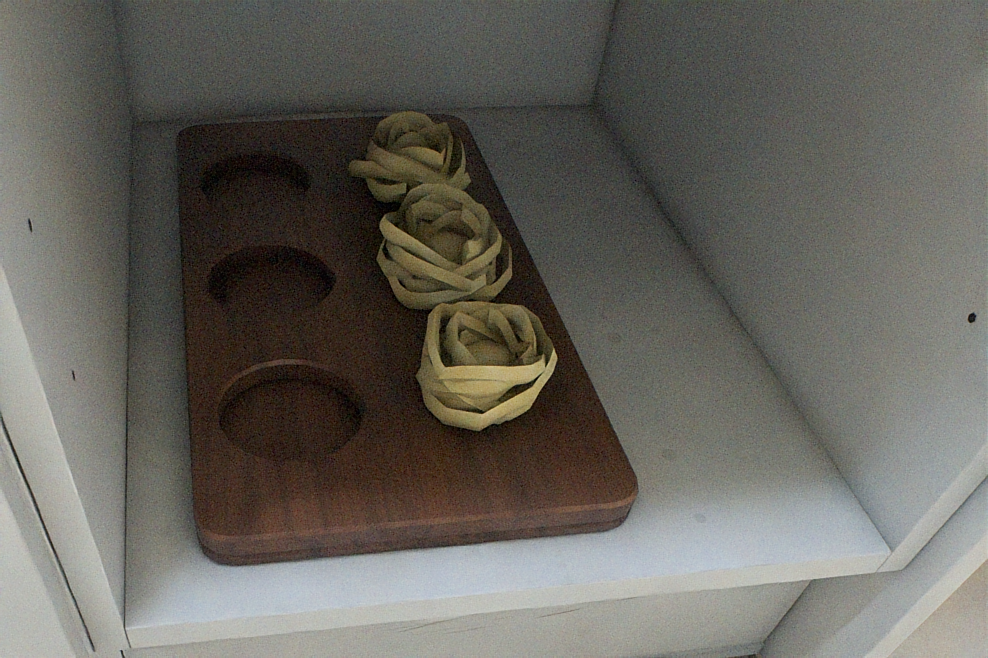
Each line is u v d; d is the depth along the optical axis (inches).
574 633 21.74
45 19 13.65
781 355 20.42
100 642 16.16
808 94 18.32
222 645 19.92
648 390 20.23
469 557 17.11
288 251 22.10
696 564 17.15
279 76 26.95
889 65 15.96
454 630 20.80
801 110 18.62
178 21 25.23
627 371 20.62
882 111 16.30
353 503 16.70
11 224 10.25
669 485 18.41
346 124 25.83
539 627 21.25
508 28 26.67
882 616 18.97
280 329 19.82
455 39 26.74
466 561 17.05
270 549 16.48
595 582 16.85
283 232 22.22
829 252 18.32
